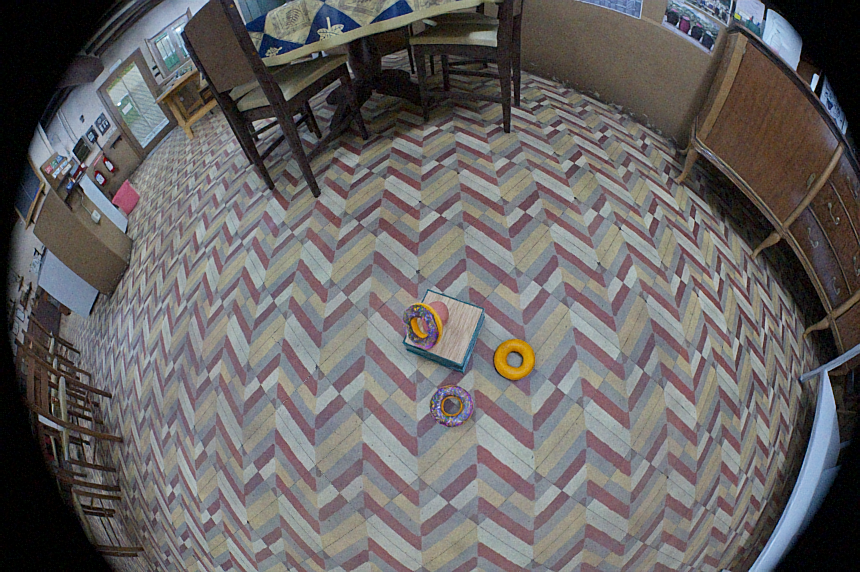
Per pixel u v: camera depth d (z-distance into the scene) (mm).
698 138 676
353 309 764
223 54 400
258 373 690
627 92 1088
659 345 635
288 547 437
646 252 775
